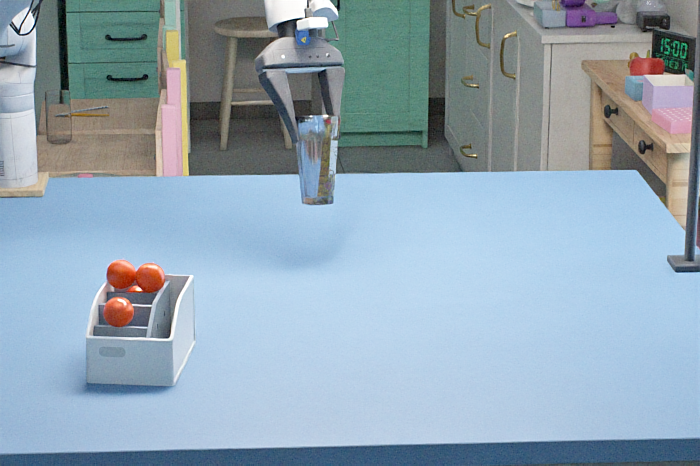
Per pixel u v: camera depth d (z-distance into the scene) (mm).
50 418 2508
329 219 3381
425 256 3179
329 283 3043
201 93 7532
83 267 3116
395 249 3215
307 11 3083
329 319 2880
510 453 2445
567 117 5190
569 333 2826
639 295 2992
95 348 2613
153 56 6919
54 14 7060
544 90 5163
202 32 7462
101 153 5262
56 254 3181
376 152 7073
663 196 4949
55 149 5301
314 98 7414
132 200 3492
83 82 6922
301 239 3267
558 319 2884
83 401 2565
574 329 2842
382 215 3406
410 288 3020
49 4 7048
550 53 5135
